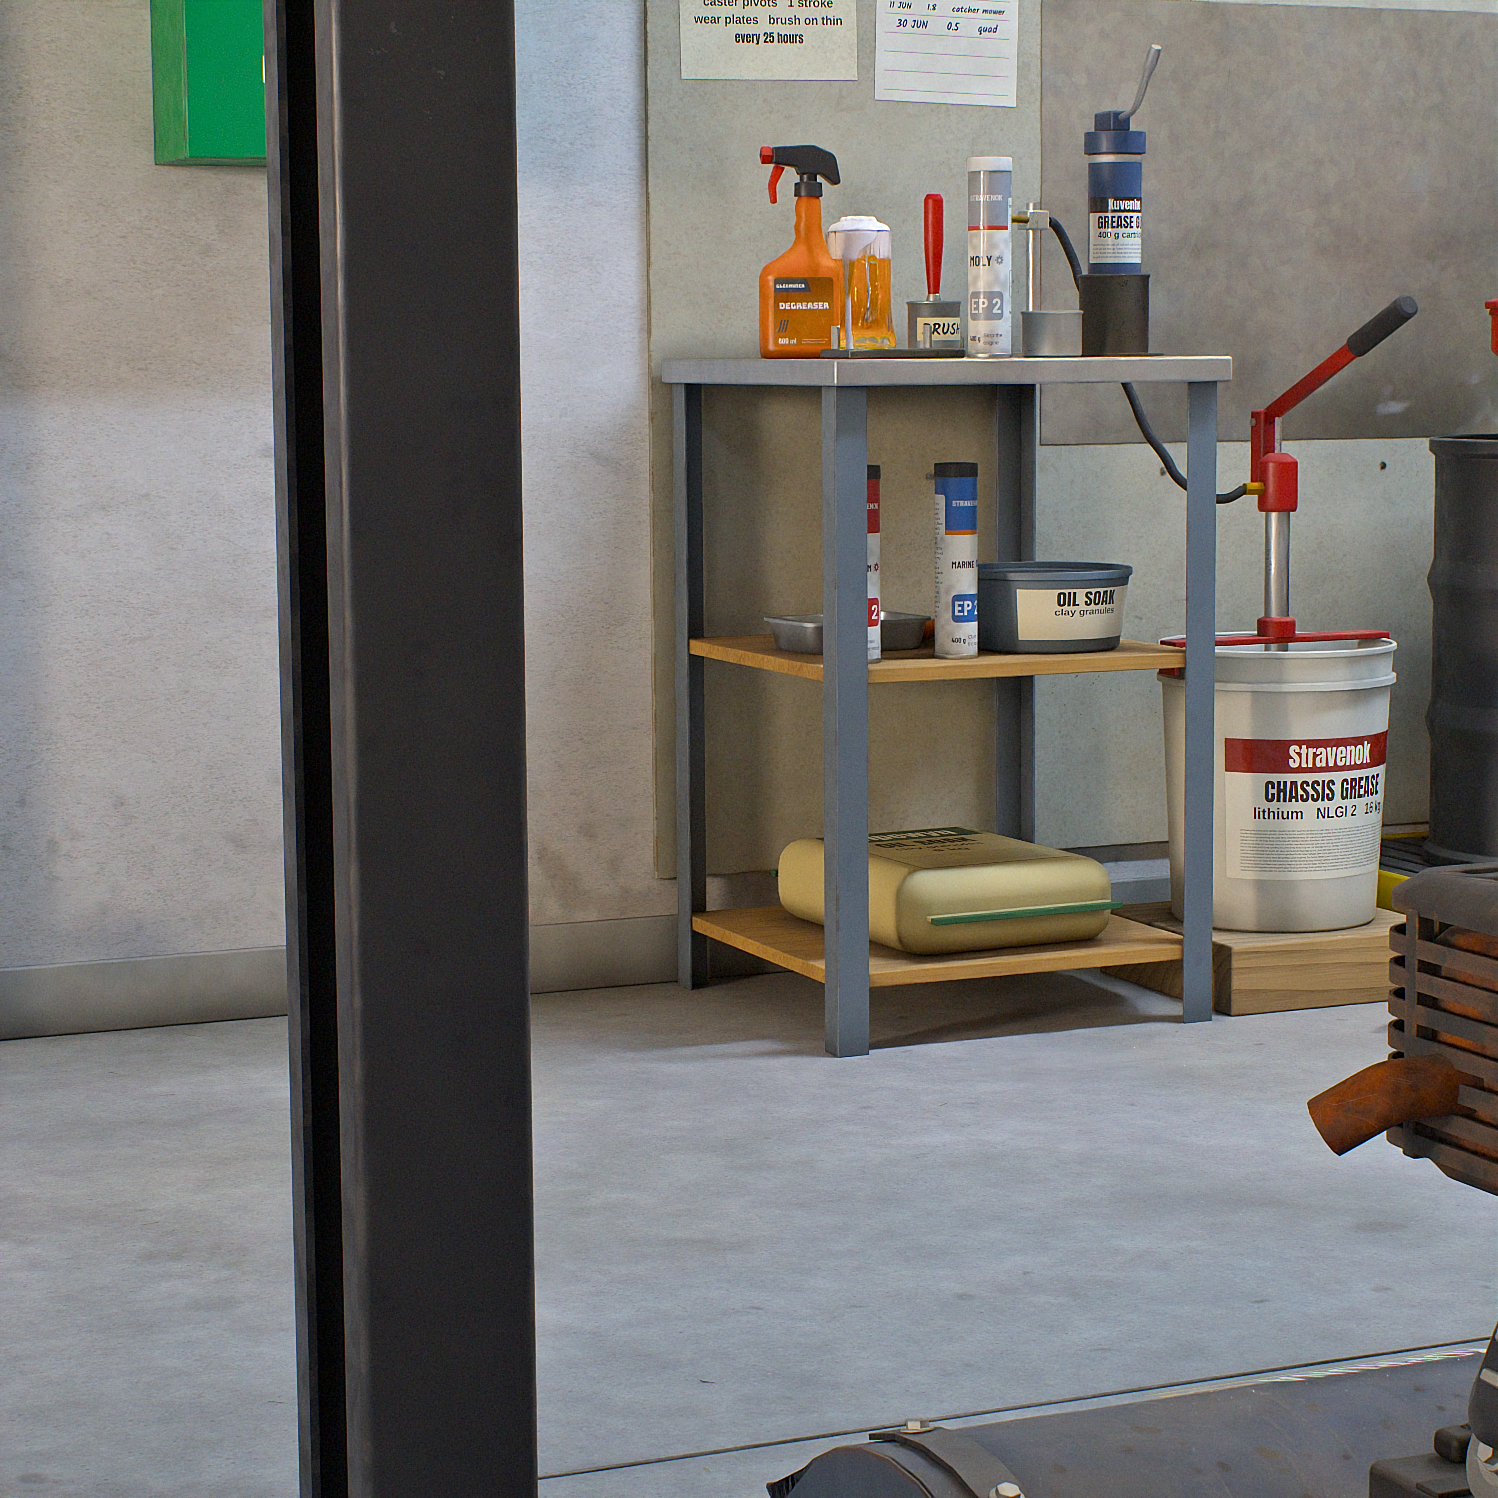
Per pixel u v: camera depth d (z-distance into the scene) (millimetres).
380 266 1660
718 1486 2502
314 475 1787
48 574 4106
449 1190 1727
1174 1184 3387
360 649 1677
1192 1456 1560
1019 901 4130
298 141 1764
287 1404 2704
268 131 1752
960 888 4095
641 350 4380
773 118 4405
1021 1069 3928
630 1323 2920
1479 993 1190
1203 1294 2996
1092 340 4170
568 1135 3617
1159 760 4740
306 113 1764
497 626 1704
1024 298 4579
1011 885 4126
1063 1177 3419
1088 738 4691
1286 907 4295
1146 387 4666
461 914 1713
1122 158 4141
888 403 4515
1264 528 4768
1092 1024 4184
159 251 4117
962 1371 2777
